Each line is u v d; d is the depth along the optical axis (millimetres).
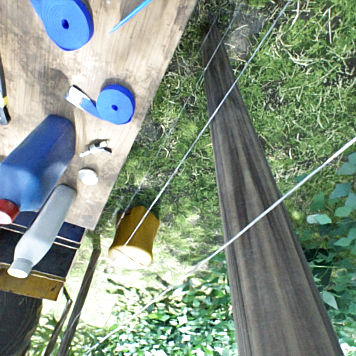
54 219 558
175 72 1227
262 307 187
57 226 556
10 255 1582
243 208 265
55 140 440
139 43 393
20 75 441
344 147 157
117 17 370
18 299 2273
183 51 1157
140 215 1909
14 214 363
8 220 361
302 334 167
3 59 423
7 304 2232
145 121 1433
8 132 530
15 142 548
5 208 351
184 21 368
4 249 1589
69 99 460
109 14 368
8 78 446
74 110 484
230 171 320
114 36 388
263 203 262
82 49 404
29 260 508
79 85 447
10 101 478
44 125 453
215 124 437
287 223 251
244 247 232
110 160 570
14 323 2147
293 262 210
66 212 596
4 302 2241
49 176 431
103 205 688
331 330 183
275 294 188
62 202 596
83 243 2438
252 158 326
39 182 396
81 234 1348
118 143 535
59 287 2065
